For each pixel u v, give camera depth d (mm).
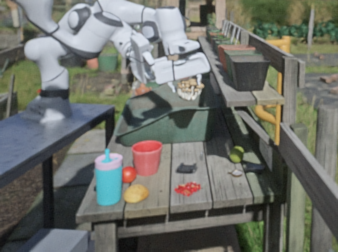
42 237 1870
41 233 1900
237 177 1359
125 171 1285
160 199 1198
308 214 2514
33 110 1760
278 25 15725
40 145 1473
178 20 1386
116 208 1140
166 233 1911
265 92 1294
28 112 1791
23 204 2592
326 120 1154
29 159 1370
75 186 2853
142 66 1302
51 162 2057
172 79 1402
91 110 1925
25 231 2300
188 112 1625
